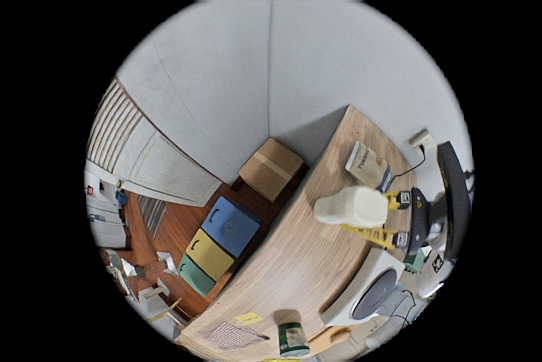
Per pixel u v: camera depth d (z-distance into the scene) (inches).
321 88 15.45
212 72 9.01
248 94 18.48
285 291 6.59
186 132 12.41
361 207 3.53
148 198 37.52
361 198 3.64
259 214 42.38
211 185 38.35
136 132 6.43
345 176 10.13
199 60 5.93
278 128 34.15
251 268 7.19
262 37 8.36
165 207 38.21
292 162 34.97
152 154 11.91
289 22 5.06
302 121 25.91
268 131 38.13
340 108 16.68
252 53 10.66
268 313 5.47
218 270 18.79
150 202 37.13
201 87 9.58
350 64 8.32
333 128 21.82
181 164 20.92
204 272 18.17
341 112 17.26
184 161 21.41
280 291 6.57
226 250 22.11
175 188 22.26
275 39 9.24
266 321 4.94
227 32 4.46
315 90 16.55
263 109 26.68
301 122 26.41
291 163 34.85
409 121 7.80
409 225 2.96
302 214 8.85
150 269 14.39
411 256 9.49
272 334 3.90
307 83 16.05
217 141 20.26
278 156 35.29
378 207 3.56
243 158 34.79
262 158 34.73
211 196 42.92
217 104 14.30
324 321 3.94
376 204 3.60
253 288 6.52
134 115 4.67
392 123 10.96
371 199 3.66
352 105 14.47
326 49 8.06
